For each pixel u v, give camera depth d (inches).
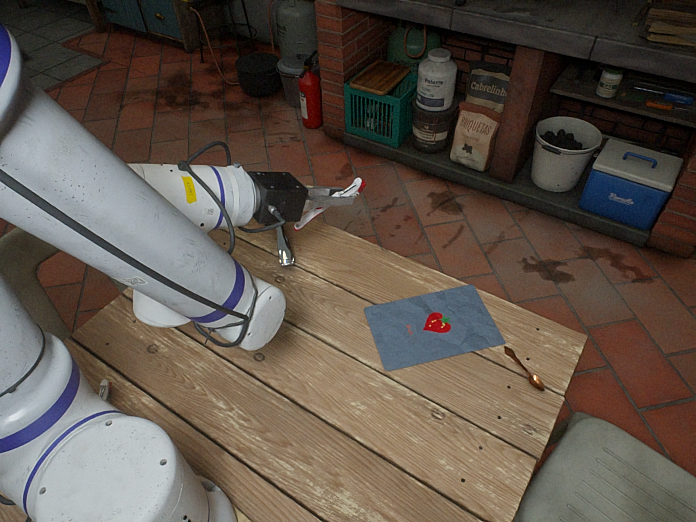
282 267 47.07
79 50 156.91
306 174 109.13
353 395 37.76
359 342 41.02
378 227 96.76
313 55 112.95
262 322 27.61
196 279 21.85
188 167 28.00
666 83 92.47
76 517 21.31
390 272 46.18
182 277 21.09
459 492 32.74
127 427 24.02
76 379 25.12
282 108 128.67
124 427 24.03
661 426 67.82
